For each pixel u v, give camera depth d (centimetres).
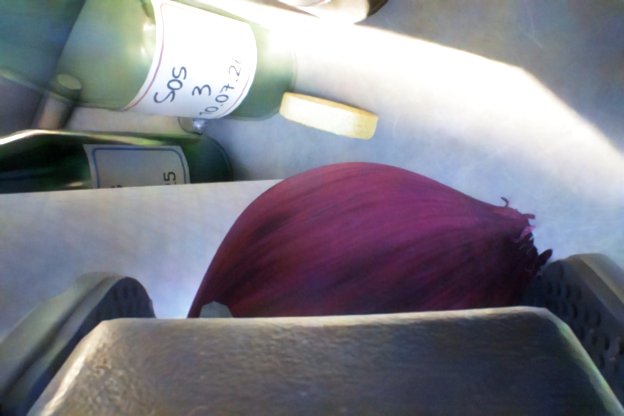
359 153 29.4
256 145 33.7
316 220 9.3
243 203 23.5
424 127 27.0
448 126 26.3
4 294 12.5
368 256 8.7
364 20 28.6
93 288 9.3
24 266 13.5
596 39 21.7
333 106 25.3
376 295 8.4
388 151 28.3
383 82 28.2
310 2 24.6
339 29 29.6
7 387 6.4
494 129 24.9
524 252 10.5
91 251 15.6
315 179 10.4
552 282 9.9
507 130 24.5
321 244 8.9
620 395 6.9
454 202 10.3
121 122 42.2
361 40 28.8
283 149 32.5
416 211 9.5
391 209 9.4
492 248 10.0
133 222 17.9
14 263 13.3
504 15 24.1
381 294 8.4
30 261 13.8
